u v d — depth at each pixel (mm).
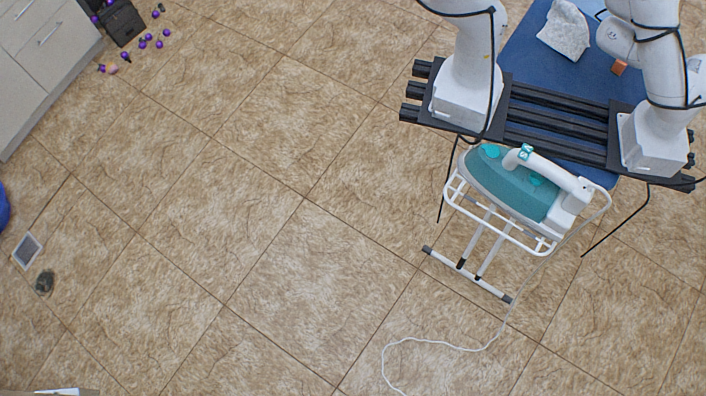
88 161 2114
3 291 1904
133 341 1770
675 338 1564
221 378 1691
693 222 1723
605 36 797
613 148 905
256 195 1957
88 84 2302
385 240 1834
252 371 1692
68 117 2234
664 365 1533
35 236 1993
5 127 2018
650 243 1715
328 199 1920
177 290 1835
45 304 1862
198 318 1785
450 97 896
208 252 1884
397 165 1947
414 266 1787
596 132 929
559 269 1722
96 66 2344
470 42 774
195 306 1805
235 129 2087
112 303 1838
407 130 2003
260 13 2343
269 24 2306
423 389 1615
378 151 1979
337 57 2182
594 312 1646
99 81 2299
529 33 1076
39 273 1920
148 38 2335
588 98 995
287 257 1846
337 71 2151
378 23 2240
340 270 1807
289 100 2116
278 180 1974
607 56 1034
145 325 1792
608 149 906
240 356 1717
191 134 2103
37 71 2032
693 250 1680
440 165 1929
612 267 1700
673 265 1670
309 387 1654
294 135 2045
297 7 2332
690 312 1591
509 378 1596
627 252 1714
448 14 710
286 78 2165
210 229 1920
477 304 1709
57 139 2189
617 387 1530
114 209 2001
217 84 2194
